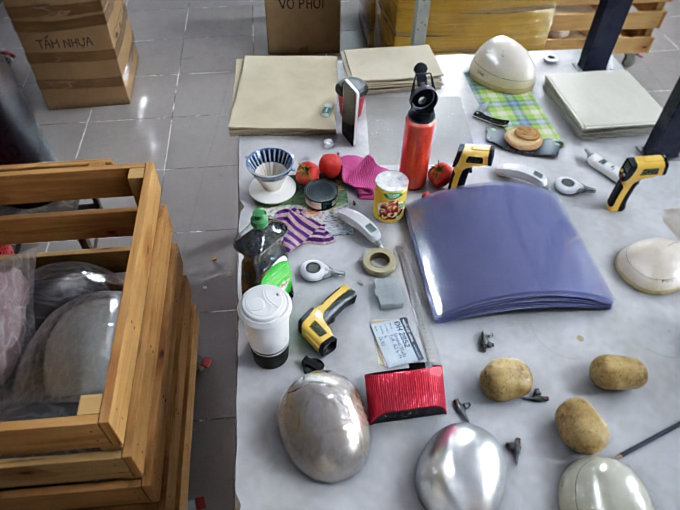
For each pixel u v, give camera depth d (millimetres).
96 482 1123
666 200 1392
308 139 1566
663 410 1013
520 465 948
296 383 960
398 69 1717
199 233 2305
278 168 1392
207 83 3078
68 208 1967
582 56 1793
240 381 1056
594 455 958
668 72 3151
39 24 2567
